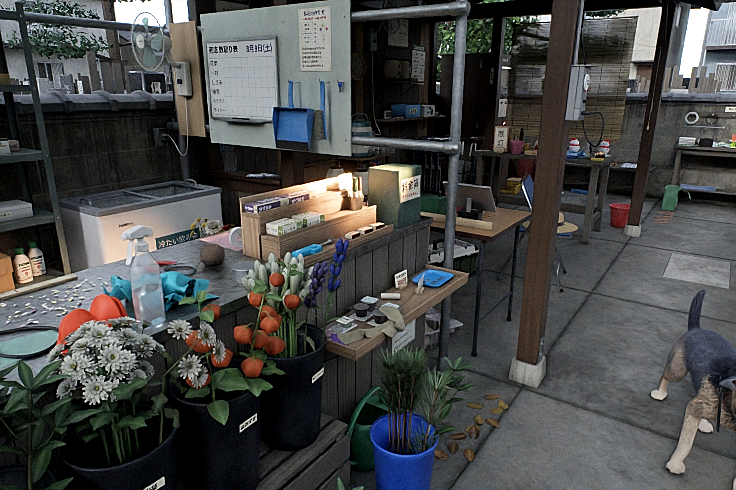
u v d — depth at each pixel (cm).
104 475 99.6
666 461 205.7
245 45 281.4
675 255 459.7
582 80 211.6
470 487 191.6
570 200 681.2
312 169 450.5
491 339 304.2
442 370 266.7
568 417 232.7
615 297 366.6
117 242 272.3
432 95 609.9
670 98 658.7
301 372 142.8
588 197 480.7
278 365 140.2
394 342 234.0
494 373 268.1
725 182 652.6
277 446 151.5
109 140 318.9
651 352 290.5
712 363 184.9
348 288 195.7
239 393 142.0
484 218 293.0
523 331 254.1
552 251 241.8
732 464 204.3
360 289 202.8
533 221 237.7
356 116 500.7
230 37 287.9
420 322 253.3
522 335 255.0
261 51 275.8
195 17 334.3
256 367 115.3
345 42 245.1
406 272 225.3
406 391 163.6
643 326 322.2
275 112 272.5
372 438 168.1
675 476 197.8
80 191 309.8
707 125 649.9
